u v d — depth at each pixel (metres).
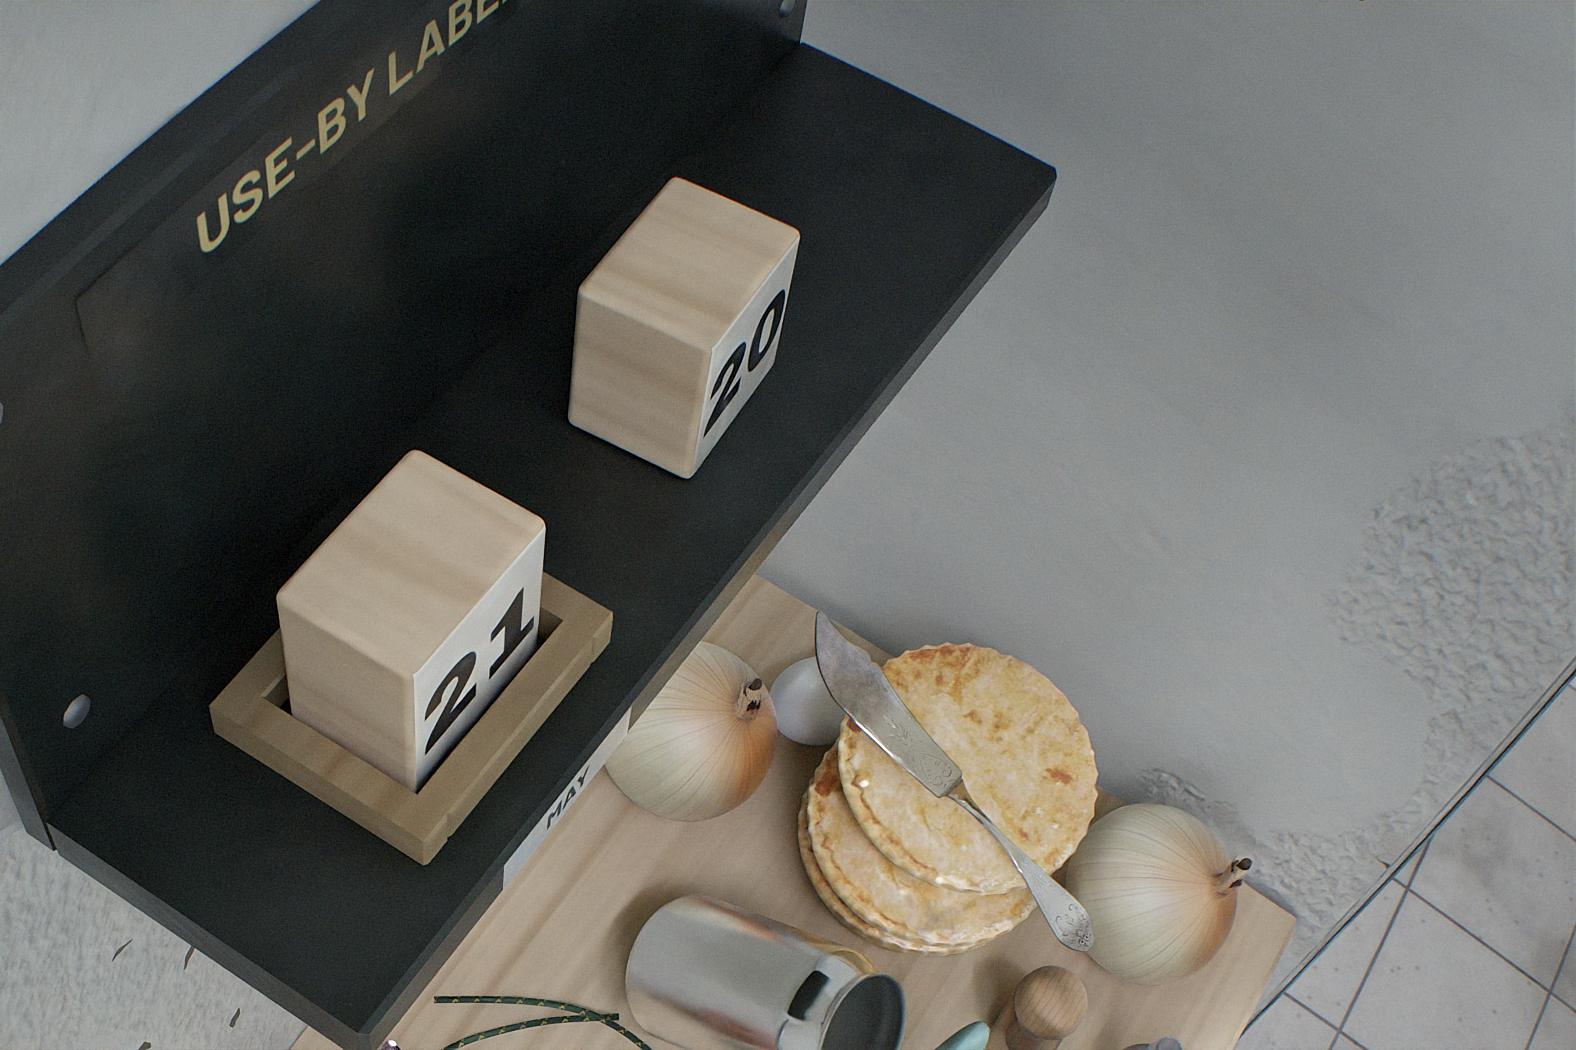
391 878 0.505
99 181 0.376
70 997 0.629
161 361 0.421
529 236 0.544
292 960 0.497
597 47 0.500
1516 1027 1.824
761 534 0.546
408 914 0.502
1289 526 0.709
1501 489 0.616
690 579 0.539
